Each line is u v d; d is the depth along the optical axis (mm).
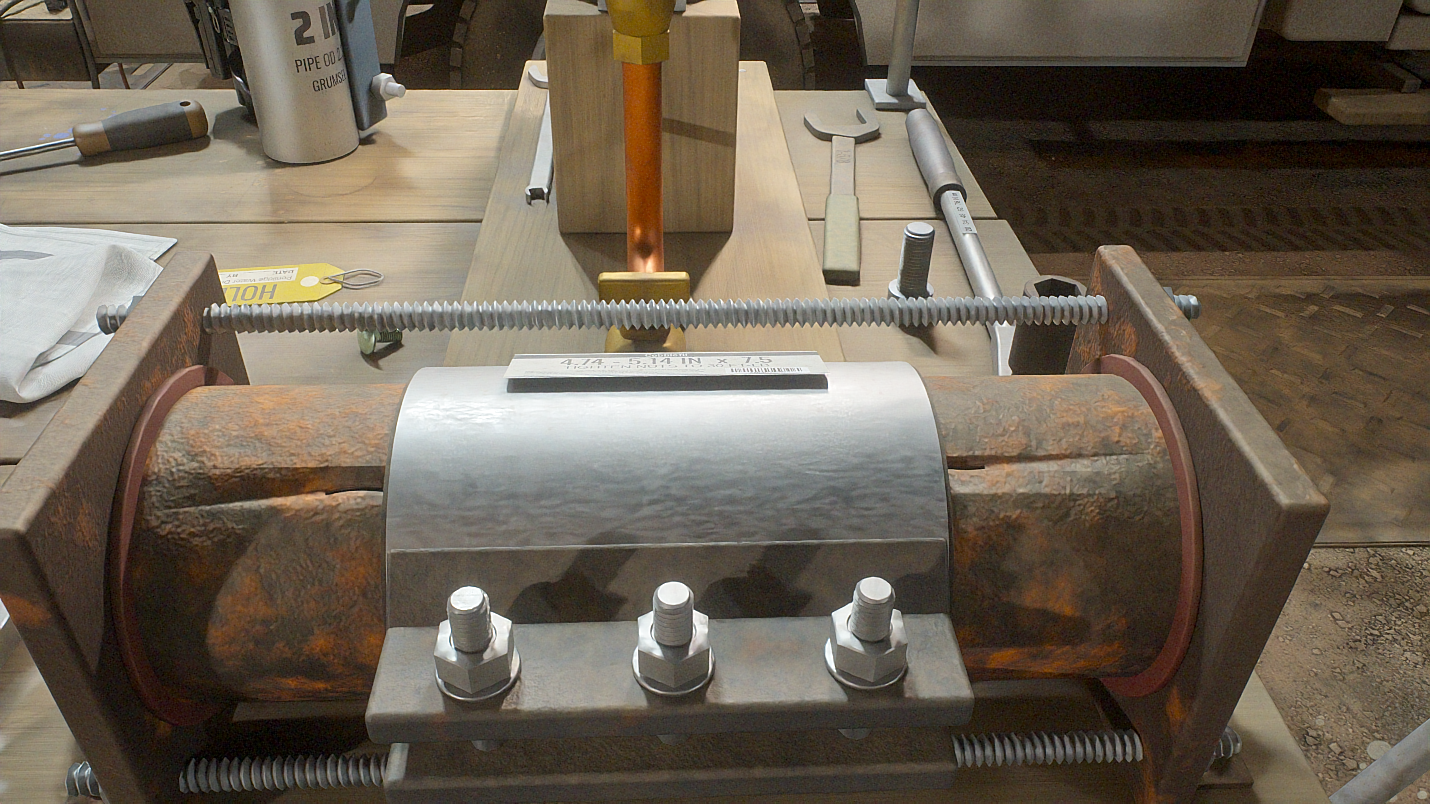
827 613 361
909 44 1014
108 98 1017
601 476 365
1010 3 2223
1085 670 403
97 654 342
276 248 785
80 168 889
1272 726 459
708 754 356
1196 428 373
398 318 430
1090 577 376
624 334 545
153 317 393
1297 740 1484
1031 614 379
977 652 388
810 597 361
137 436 364
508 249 712
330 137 898
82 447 335
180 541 358
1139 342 417
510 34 2242
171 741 393
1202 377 375
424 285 746
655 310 434
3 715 450
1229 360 2248
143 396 375
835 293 749
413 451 367
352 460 371
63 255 708
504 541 358
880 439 377
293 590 361
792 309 437
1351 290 2500
